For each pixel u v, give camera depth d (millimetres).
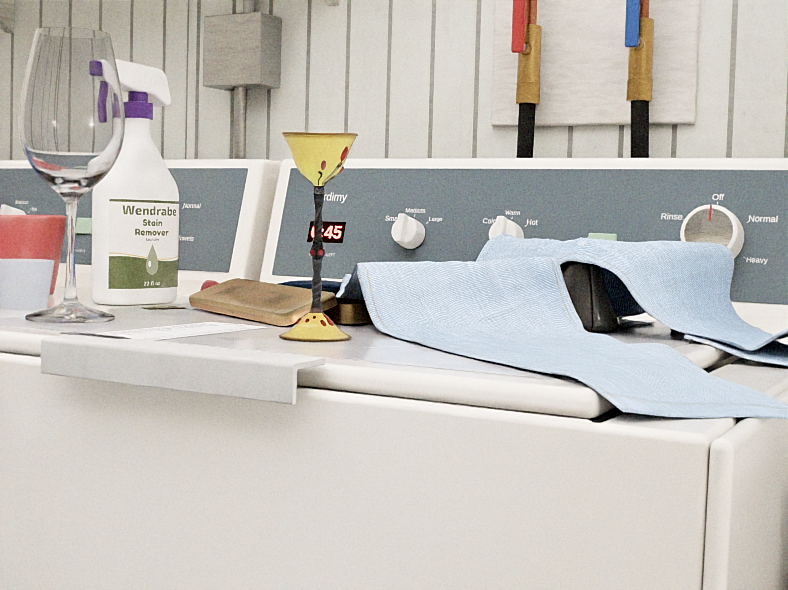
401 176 1296
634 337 875
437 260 1249
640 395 606
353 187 1323
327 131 1548
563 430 579
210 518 692
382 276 873
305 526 659
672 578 555
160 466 710
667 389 629
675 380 642
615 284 970
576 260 891
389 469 630
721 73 1289
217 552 691
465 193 1252
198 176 1437
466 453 606
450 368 658
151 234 1241
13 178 1595
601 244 896
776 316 1068
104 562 737
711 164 1131
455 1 1446
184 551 704
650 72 1293
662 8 1309
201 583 698
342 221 1319
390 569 632
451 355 722
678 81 1304
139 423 717
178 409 701
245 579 682
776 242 1082
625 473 564
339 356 701
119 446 726
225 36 1560
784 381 756
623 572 567
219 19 1563
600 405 592
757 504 609
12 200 1586
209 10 1636
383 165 1312
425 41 1469
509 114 1407
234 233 1389
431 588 620
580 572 578
